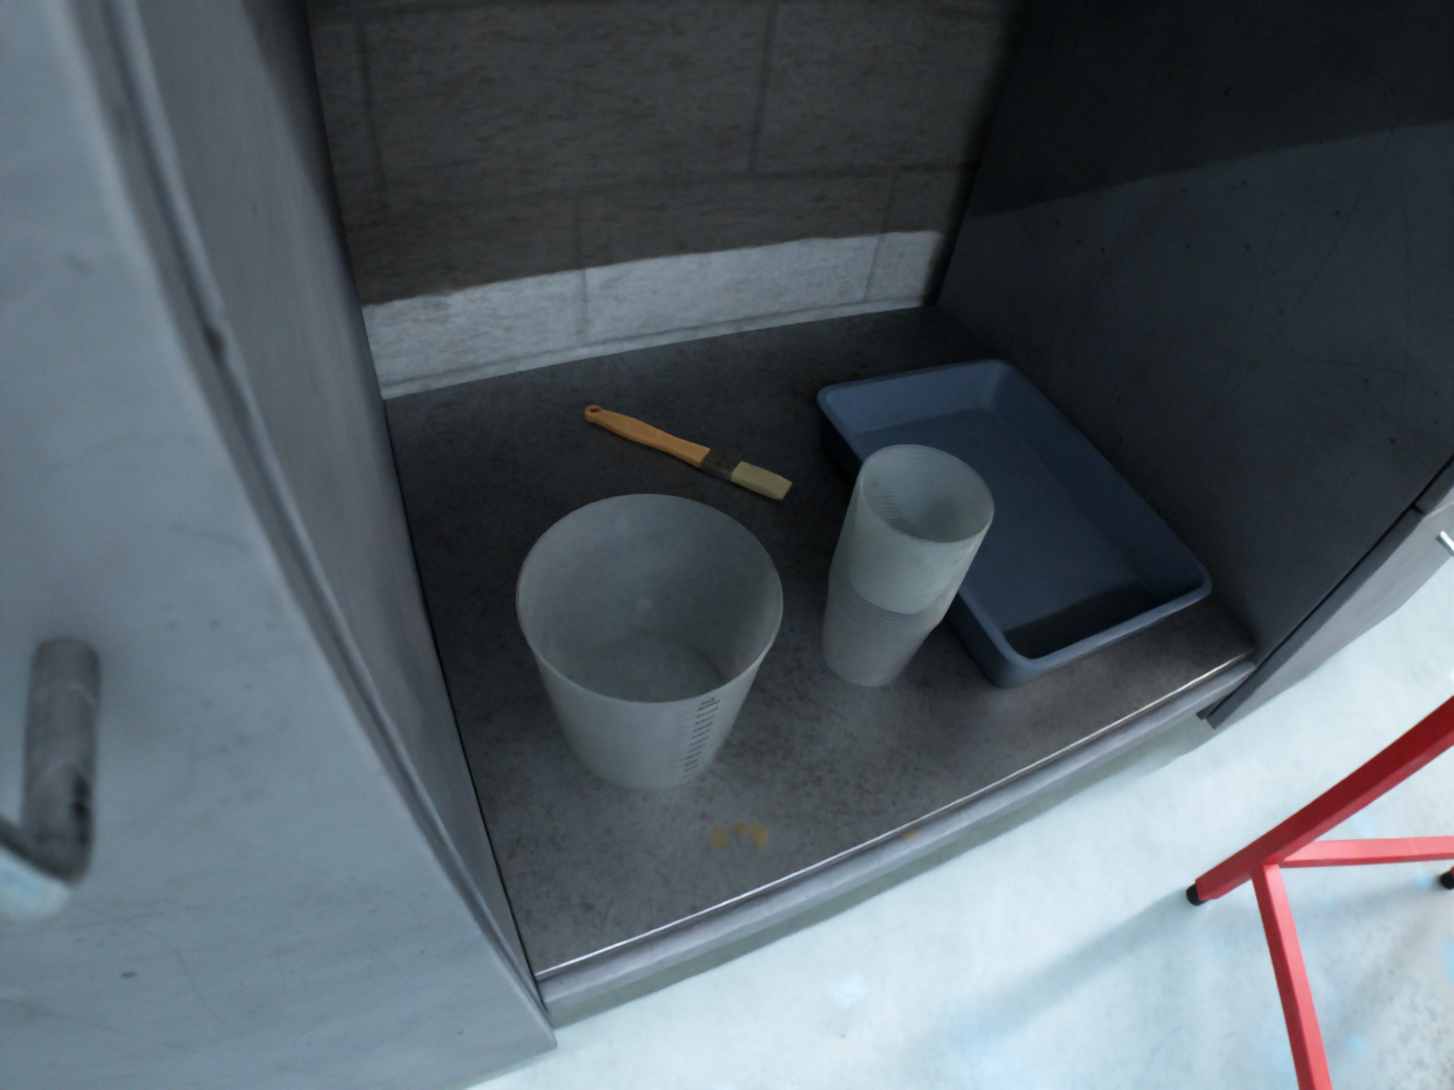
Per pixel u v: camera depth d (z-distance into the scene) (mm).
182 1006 227
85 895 157
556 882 514
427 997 319
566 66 679
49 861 79
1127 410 808
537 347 907
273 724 143
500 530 706
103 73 64
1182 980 717
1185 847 816
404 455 754
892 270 1048
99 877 154
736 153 824
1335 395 587
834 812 570
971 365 856
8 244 66
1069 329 853
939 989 700
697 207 857
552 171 755
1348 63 484
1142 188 707
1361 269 534
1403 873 807
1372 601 722
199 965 208
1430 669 1033
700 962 697
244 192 132
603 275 873
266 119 182
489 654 622
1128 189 722
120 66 71
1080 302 826
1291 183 566
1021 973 715
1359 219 522
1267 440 661
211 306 98
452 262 781
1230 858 716
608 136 751
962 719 633
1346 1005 700
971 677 661
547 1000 479
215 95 113
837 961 710
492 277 815
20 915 76
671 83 734
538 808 546
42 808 88
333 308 329
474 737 575
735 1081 631
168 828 152
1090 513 799
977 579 728
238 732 140
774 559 721
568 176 766
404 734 209
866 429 847
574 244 829
